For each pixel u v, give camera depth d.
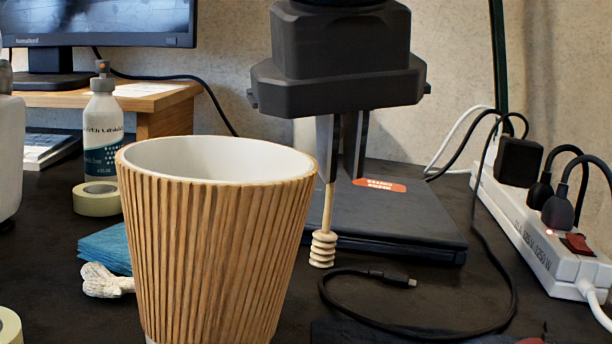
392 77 0.308
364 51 0.299
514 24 0.647
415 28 0.700
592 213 0.705
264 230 0.236
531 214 0.445
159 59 0.839
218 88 0.829
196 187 0.222
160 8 0.635
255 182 0.224
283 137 0.829
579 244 0.368
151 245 0.250
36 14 0.692
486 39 0.670
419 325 0.333
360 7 0.276
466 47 0.685
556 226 0.407
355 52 0.300
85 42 0.686
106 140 0.566
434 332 0.319
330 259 0.408
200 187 0.222
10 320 0.294
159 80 0.798
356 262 0.423
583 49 0.625
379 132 0.778
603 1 0.592
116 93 0.635
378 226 0.440
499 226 0.518
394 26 0.290
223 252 0.237
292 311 0.349
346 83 0.309
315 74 0.307
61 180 0.616
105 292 0.350
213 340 0.264
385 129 0.773
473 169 0.644
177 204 0.230
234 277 0.245
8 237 0.455
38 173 0.643
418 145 0.766
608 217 0.670
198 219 0.231
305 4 0.289
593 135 0.663
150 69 0.850
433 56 0.707
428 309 0.352
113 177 0.586
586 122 0.660
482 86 0.699
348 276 0.399
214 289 0.248
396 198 0.517
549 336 0.248
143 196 0.240
